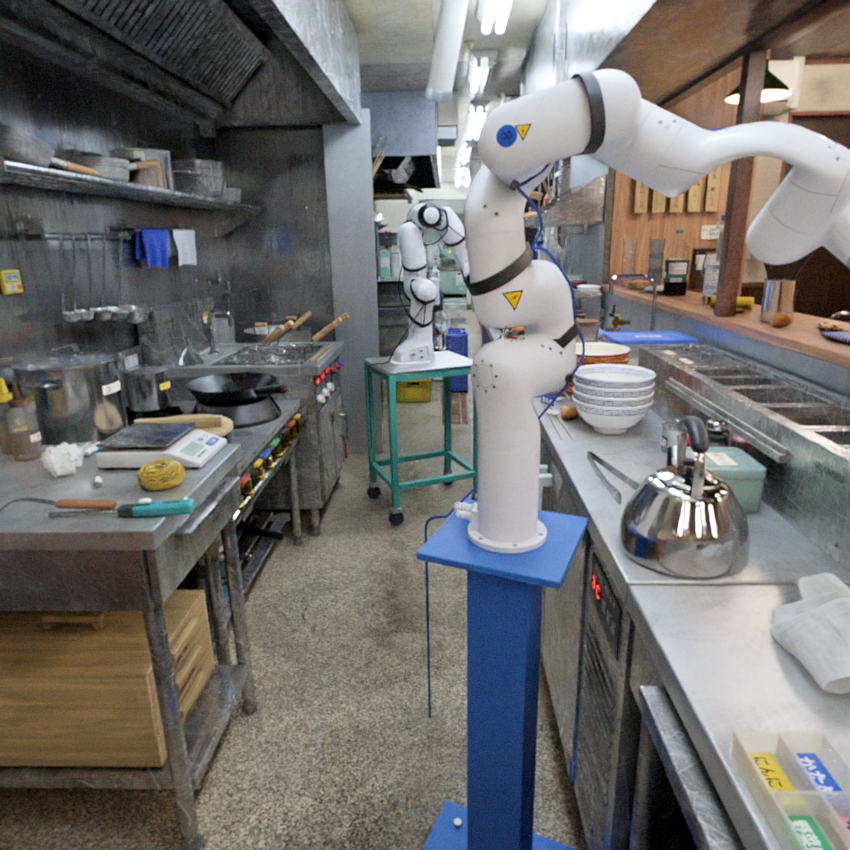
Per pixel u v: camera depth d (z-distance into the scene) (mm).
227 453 1504
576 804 1451
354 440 3889
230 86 3177
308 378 2571
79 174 1739
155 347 2552
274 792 1498
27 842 1384
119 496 1256
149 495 1259
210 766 1576
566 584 1388
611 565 991
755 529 1063
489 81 4224
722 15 1461
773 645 762
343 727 1695
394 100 4462
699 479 898
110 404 1793
